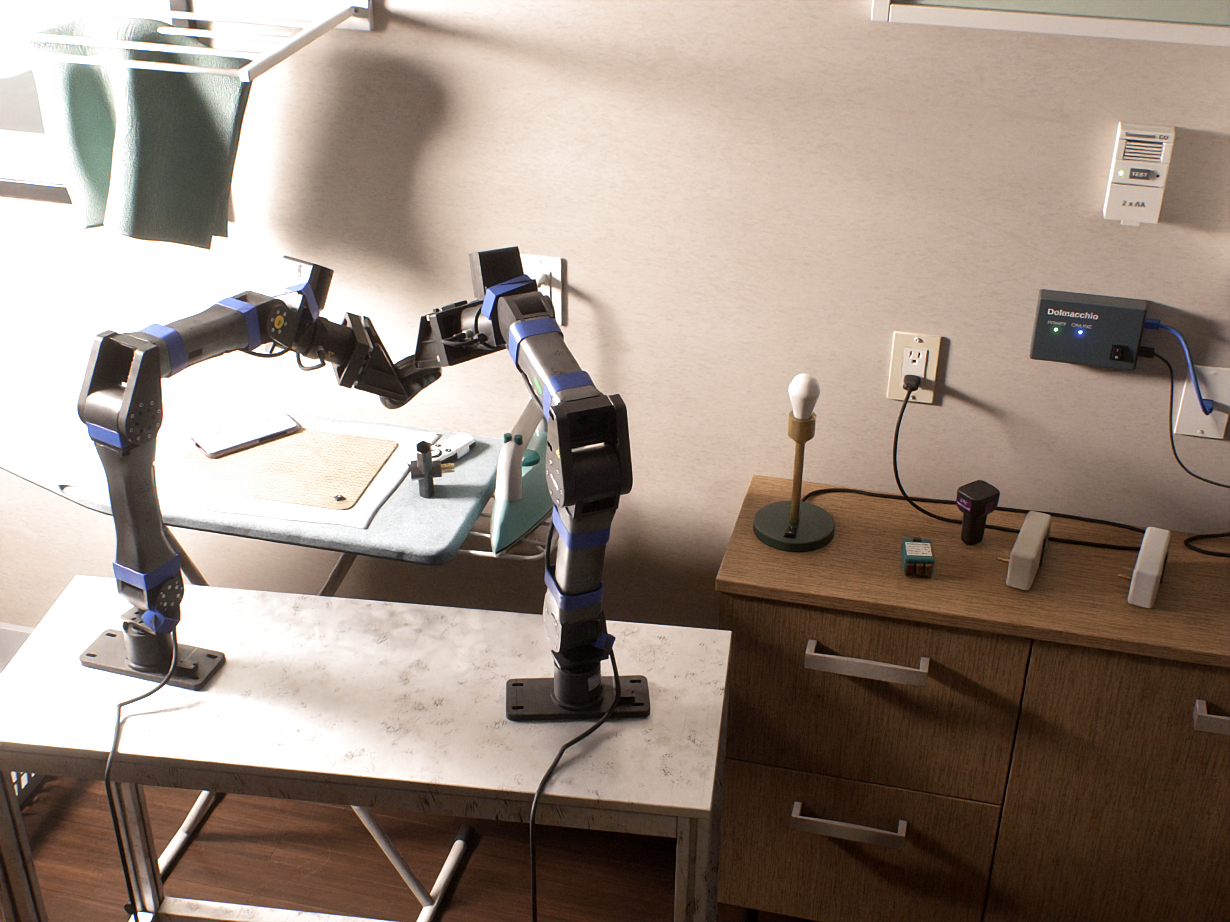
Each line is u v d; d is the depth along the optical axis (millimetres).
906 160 2229
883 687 2319
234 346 2050
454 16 2287
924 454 2458
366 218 2492
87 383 1931
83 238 2646
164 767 1974
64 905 2799
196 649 2134
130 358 1946
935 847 2450
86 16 2219
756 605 2301
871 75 2180
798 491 2355
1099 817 2341
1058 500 2440
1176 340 2264
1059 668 2226
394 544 2215
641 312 2455
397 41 2329
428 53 2326
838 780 2430
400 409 2662
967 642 2242
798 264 2349
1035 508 2457
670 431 2552
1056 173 2185
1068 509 2444
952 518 2430
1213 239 2177
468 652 2149
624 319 2469
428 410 2649
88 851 2914
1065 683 2236
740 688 2387
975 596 2251
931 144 2208
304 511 2282
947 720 2321
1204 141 2114
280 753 1969
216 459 2404
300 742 1987
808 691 2358
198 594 2262
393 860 2731
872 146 2231
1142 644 2163
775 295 2384
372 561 2846
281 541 2258
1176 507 2397
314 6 2316
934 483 2479
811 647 2292
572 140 2339
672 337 2464
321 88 2398
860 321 2371
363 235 2509
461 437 2441
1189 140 2118
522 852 2919
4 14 2253
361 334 2198
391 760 1959
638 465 2600
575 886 2847
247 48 2395
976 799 2382
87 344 2758
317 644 2162
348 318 2229
